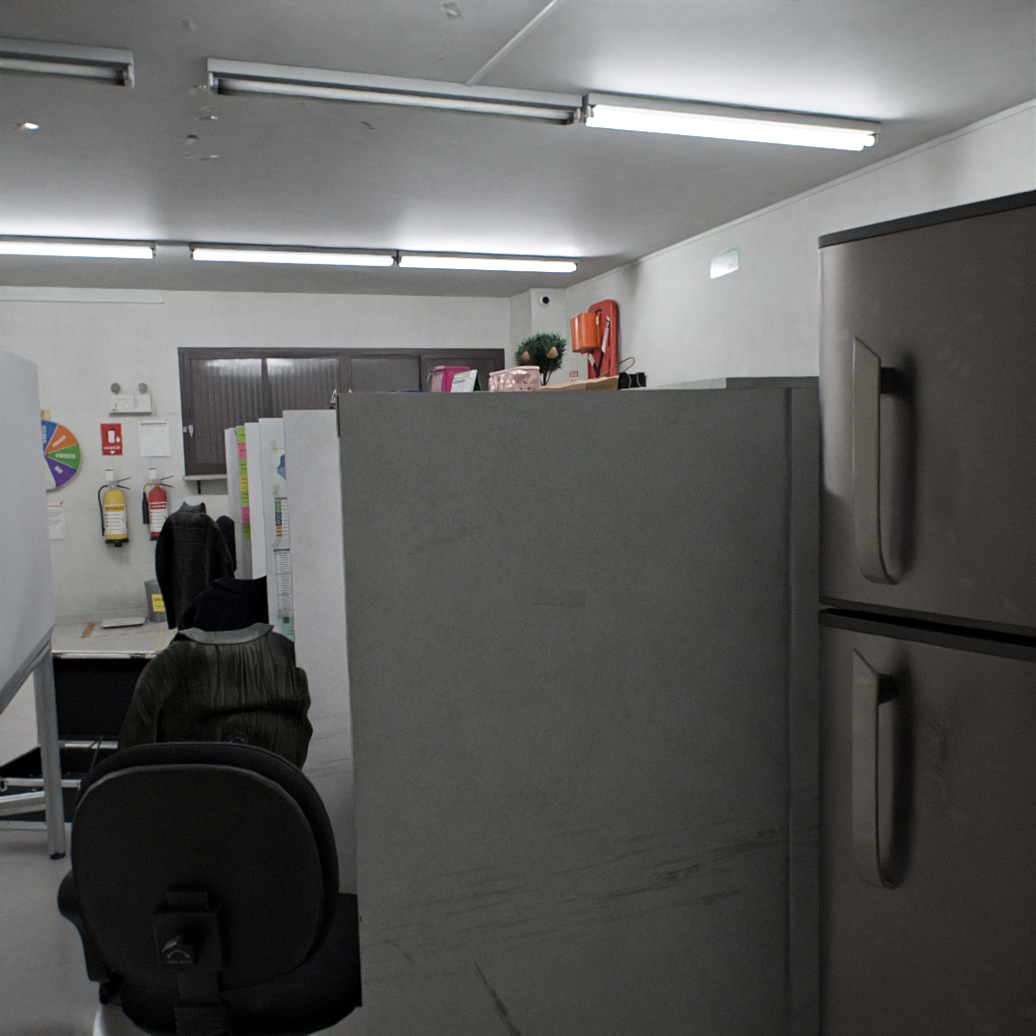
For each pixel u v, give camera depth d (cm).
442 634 140.7
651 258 621.7
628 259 640.4
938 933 122.3
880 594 125.4
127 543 721.9
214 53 279.4
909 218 118.0
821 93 327.5
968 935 119.1
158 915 139.7
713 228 547.2
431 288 744.8
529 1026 150.4
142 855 141.1
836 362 128.2
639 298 641.4
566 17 261.6
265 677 213.3
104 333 705.7
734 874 161.4
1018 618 111.2
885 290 121.5
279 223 503.9
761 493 157.6
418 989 143.6
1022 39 285.4
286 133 354.9
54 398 697.6
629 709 152.2
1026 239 107.2
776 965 165.8
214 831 139.7
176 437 728.1
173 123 340.2
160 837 140.0
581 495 146.6
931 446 118.0
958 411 114.9
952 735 118.7
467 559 141.1
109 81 280.1
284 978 161.6
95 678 371.7
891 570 123.8
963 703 117.3
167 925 140.0
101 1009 227.8
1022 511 109.9
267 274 660.3
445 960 144.7
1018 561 110.7
